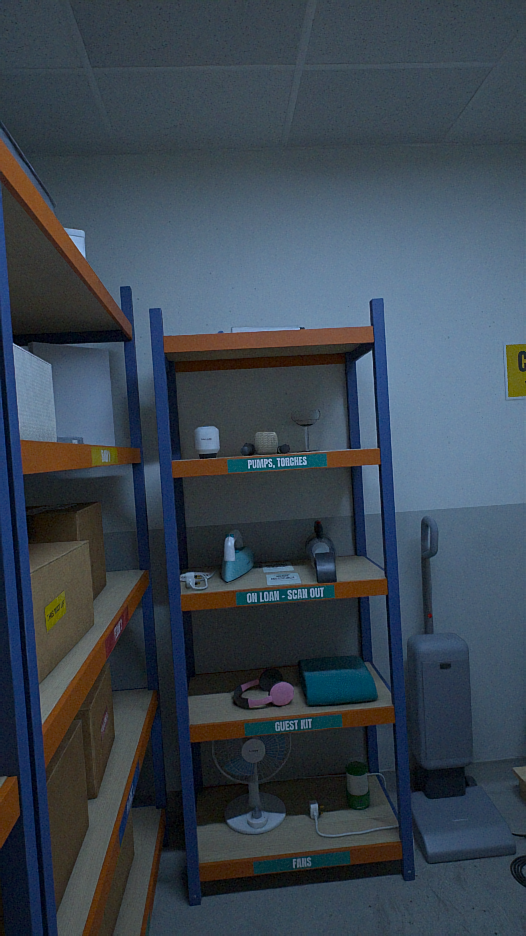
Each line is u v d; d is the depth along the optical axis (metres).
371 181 2.122
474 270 2.159
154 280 2.077
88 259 2.059
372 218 2.127
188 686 2.013
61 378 1.711
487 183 2.153
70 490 2.078
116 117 1.837
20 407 1.019
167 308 2.083
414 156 2.131
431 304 2.151
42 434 1.144
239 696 1.819
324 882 1.787
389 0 1.423
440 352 2.159
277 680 1.931
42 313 1.679
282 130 1.971
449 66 1.686
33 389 1.103
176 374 2.092
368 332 1.717
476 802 2.006
